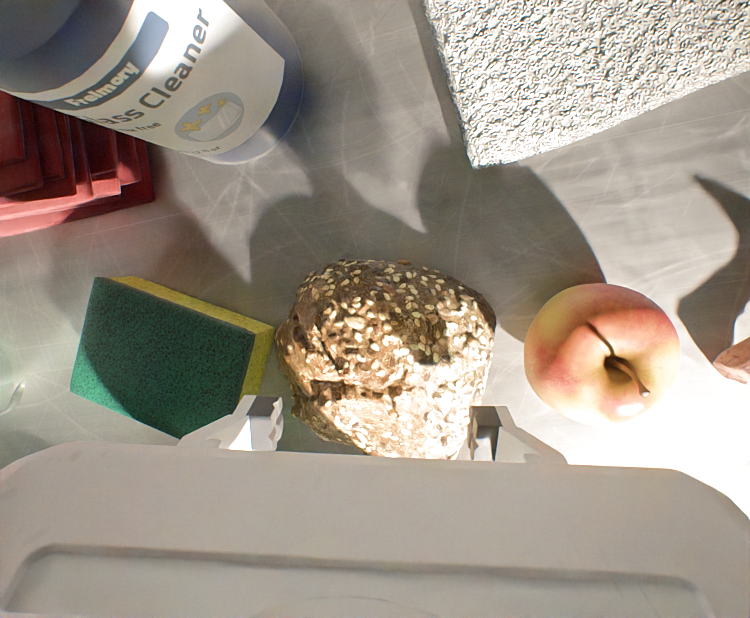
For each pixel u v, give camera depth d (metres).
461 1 0.213
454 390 0.209
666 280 0.214
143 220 0.277
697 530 0.111
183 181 0.268
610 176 0.216
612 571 0.099
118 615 0.089
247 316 0.266
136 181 0.267
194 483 0.121
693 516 0.115
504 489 0.122
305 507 0.114
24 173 0.213
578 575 0.100
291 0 0.244
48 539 0.102
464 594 0.096
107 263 0.286
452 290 0.215
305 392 0.235
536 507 0.116
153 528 0.106
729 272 0.208
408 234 0.240
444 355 0.206
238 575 0.098
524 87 0.211
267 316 0.263
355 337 0.209
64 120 0.218
